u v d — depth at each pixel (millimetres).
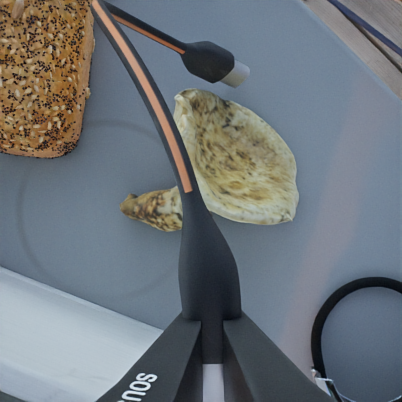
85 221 228
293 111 227
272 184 204
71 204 229
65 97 209
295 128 227
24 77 194
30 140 209
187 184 109
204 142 205
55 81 204
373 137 226
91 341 174
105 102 229
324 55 227
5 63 191
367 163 226
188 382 96
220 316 110
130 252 228
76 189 229
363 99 226
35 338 157
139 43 229
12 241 229
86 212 229
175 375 90
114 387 87
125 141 229
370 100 226
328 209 226
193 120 187
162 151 228
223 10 229
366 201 226
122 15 170
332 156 226
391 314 224
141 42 229
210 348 113
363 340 224
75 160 229
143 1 230
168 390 86
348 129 226
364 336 224
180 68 229
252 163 212
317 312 225
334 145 226
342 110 226
